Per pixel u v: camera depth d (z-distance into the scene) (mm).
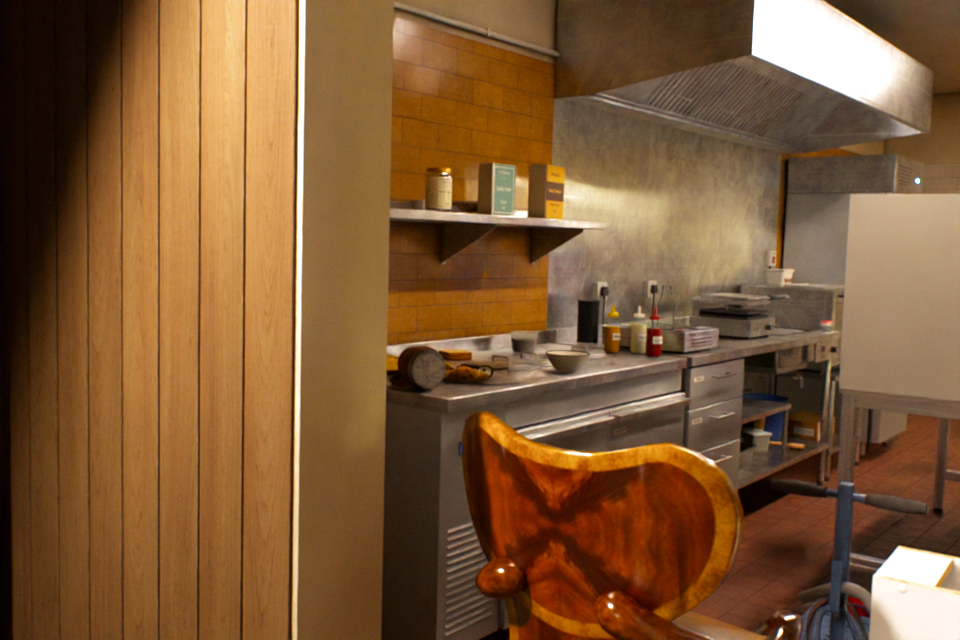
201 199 1595
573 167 4333
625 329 4105
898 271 3315
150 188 1691
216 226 1572
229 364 1567
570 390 3202
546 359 3631
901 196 3297
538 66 4064
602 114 4495
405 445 2777
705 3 3703
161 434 1704
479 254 3839
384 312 1602
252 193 1508
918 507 2099
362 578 1606
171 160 1646
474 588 2860
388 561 2843
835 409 6206
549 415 3112
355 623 1601
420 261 3563
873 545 4333
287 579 1496
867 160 6008
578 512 1495
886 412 6132
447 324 3713
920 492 5326
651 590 1467
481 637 2906
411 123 3471
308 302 1468
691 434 3932
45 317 1957
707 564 1435
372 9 1529
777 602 3596
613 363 3578
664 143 4997
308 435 1488
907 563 1597
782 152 6175
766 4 3660
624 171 4694
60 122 1882
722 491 1407
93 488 1865
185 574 1676
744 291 5780
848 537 2186
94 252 1822
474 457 1687
